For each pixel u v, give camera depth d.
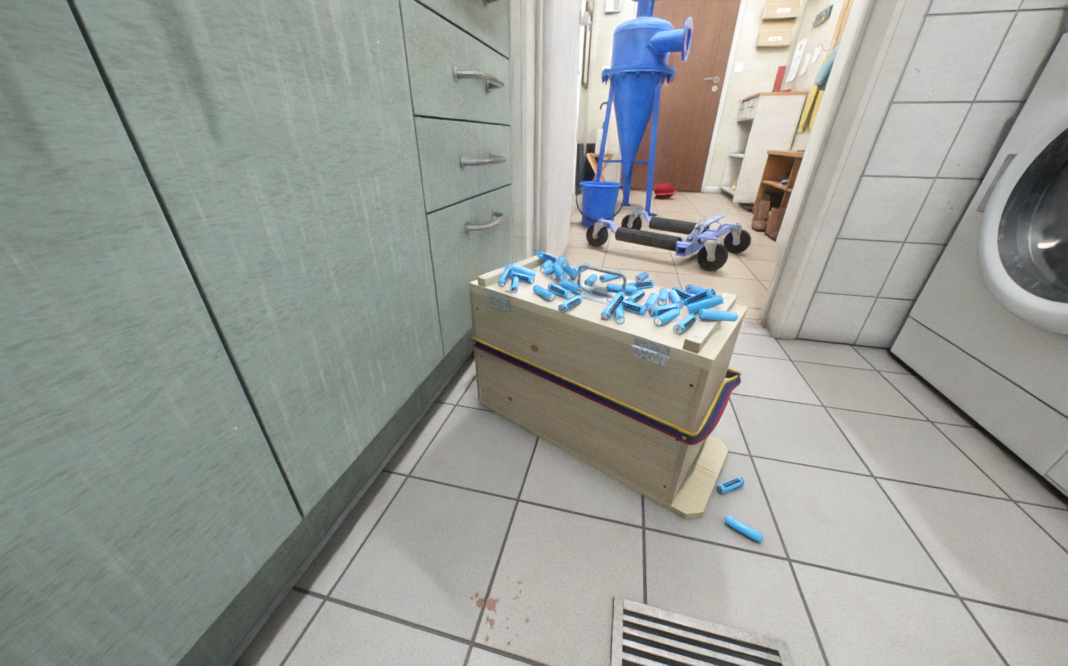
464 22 0.620
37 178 0.193
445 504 0.593
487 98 0.752
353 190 0.416
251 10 0.286
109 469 0.236
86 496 0.227
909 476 0.651
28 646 0.210
